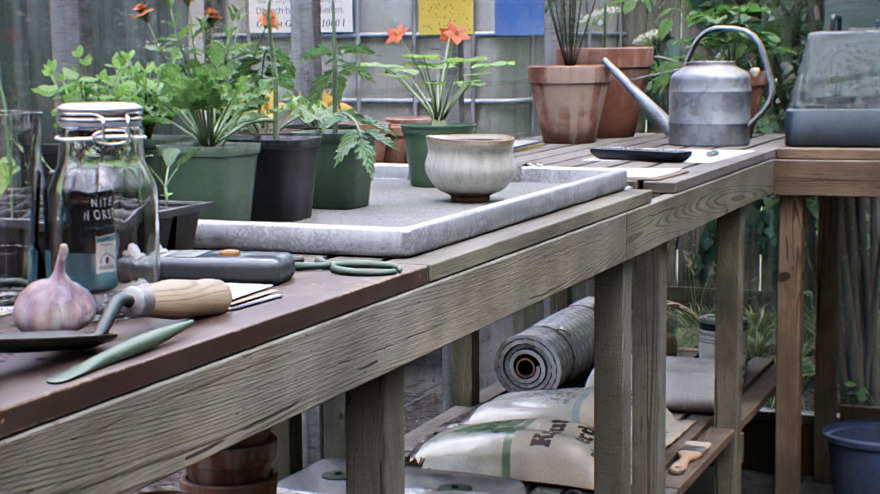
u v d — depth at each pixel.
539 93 3.396
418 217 1.878
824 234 3.640
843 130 3.151
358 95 4.705
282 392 1.251
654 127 5.640
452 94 3.274
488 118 4.588
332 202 1.973
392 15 4.659
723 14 3.590
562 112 3.375
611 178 2.222
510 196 2.132
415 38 4.617
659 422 2.491
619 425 2.295
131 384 1.057
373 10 4.679
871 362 4.284
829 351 3.670
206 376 1.141
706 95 3.226
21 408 0.950
